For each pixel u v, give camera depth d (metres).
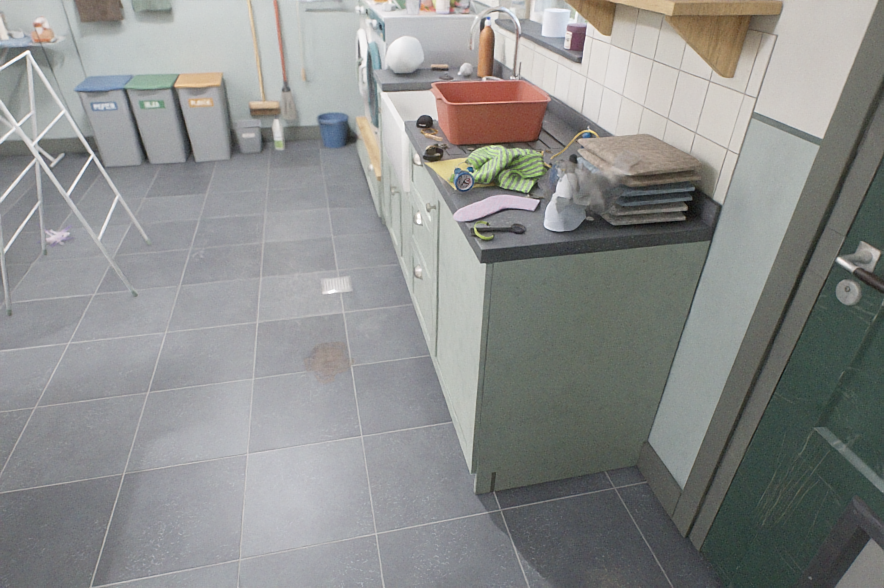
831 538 1.186
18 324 2.567
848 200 1.081
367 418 2.112
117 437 2.015
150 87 3.958
